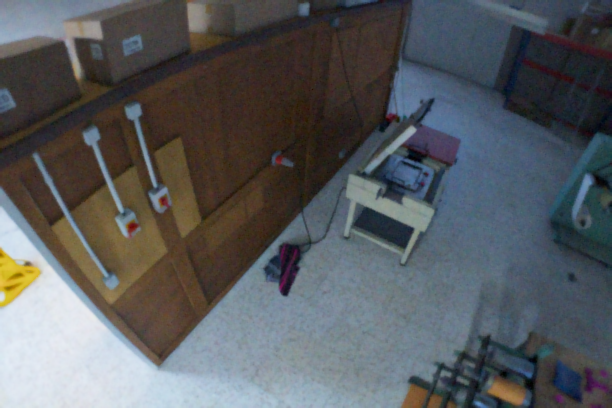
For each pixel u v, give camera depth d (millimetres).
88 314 2402
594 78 5569
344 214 3605
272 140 2478
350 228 3223
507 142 5190
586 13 4494
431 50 7671
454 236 3418
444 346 2437
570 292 2788
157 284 1884
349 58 3091
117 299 1564
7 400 1758
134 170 1401
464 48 7119
